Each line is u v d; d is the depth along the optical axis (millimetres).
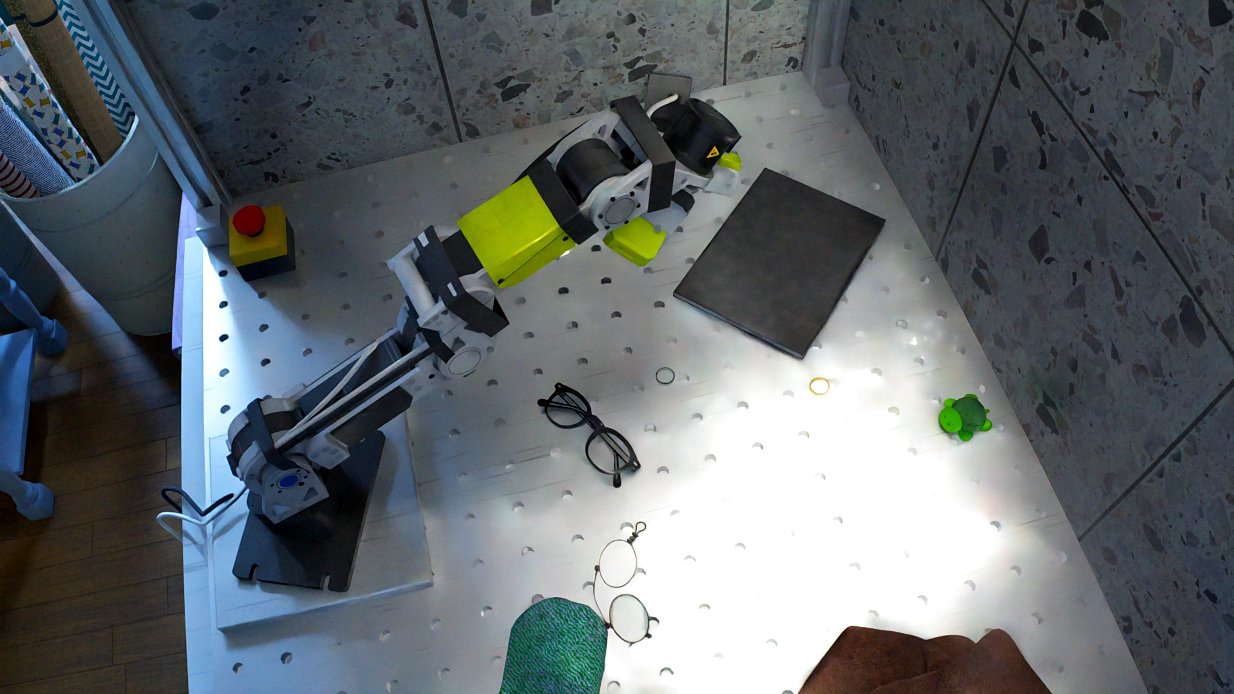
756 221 1139
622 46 1181
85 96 1582
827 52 1231
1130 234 722
